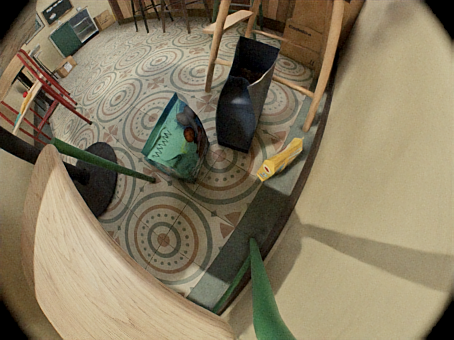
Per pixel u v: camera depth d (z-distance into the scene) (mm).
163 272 459
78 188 519
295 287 194
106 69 862
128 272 77
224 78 719
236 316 274
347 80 438
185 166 422
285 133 615
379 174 150
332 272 145
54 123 733
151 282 79
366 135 221
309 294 152
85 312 55
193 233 506
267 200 536
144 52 876
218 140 579
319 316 102
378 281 67
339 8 145
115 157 584
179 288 440
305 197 413
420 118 72
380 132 174
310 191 400
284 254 321
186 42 876
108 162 283
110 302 66
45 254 69
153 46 898
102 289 69
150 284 77
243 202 536
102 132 647
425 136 64
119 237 494
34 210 84
